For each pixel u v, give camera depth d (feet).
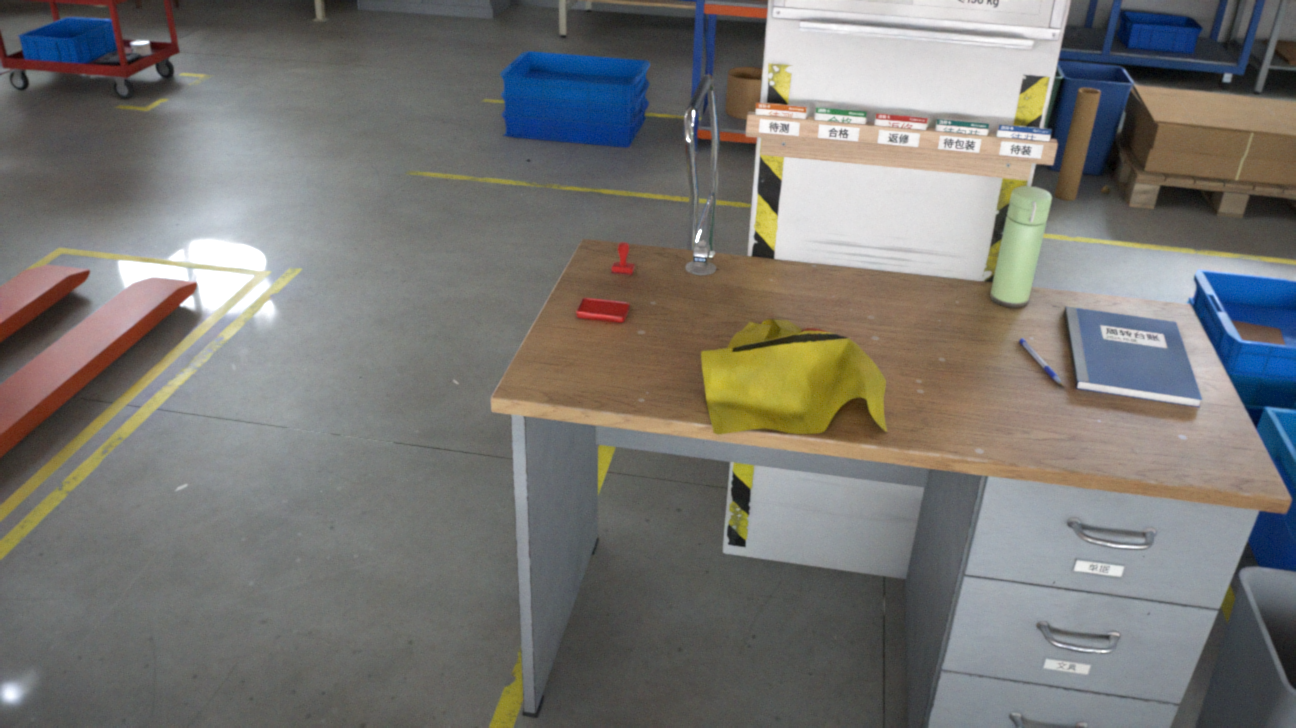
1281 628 6.279
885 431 5.263
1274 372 8.811
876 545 7.908
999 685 5.899
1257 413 9.021
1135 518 5.208
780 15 6.092
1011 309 6.403
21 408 9.105
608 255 6.872
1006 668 5.829
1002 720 6.025
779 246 6.870
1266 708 5.606
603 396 5.459
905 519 7.745
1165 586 5.374
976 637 5.759
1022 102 6.146
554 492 6.566
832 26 5.879
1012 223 6.197
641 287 6.504
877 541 7.888
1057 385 5.677
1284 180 14.067
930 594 6.559
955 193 6.487
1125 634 5.569
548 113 15.741
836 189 6.613
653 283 6.554
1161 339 6.038
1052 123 15.485
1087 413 5.452
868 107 6.326
